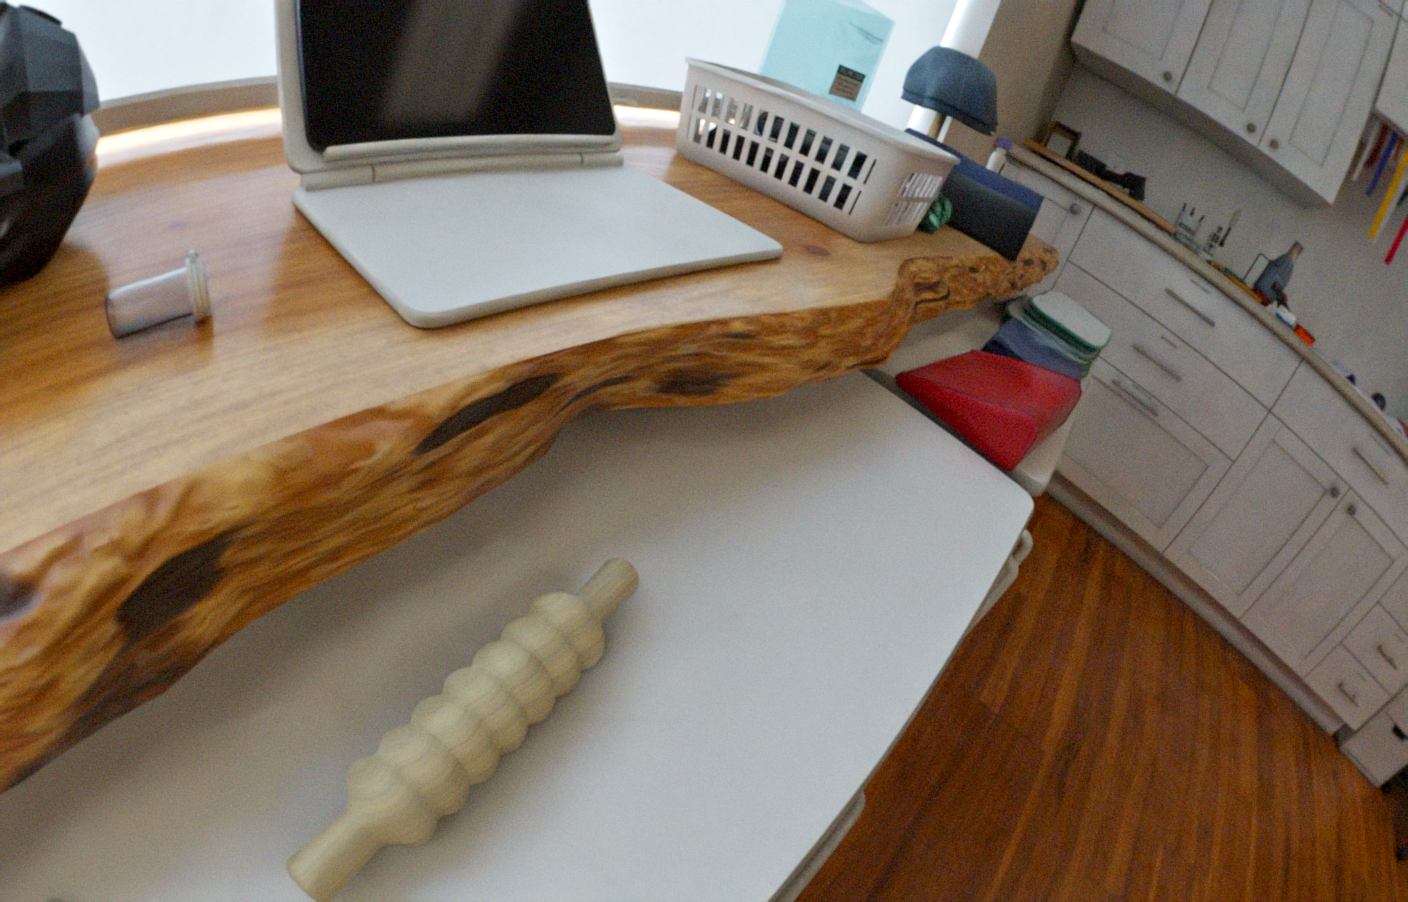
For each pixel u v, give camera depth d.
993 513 0.427
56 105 0.144
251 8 0.316
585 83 0.428
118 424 0.139
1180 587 1.677
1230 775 1.111
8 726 0.078
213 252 0.226
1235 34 1.142
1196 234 1.736
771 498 0.364
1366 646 1.166
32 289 0.161
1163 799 1.022
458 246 0.275
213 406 0.161
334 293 0.230
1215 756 1.157
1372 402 1.087
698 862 0.191
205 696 0.168
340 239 0.250
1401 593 1.061
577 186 0.394
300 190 0.281
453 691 0.186
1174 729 1.205
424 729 0.171
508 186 0.359
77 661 0.100
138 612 0.120
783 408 0.446
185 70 0.304
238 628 0.155
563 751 0.211
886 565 0.348
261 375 0.180
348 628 0.217
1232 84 1.220
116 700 0.113
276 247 0.245
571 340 0.255
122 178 0.259
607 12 0.584
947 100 0.932
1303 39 0.986
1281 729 1.299
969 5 1.110
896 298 0.475
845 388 0.502
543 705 0.200
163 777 0.138
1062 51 1.600
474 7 0.348
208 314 0.186
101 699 0.107
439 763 0.162
